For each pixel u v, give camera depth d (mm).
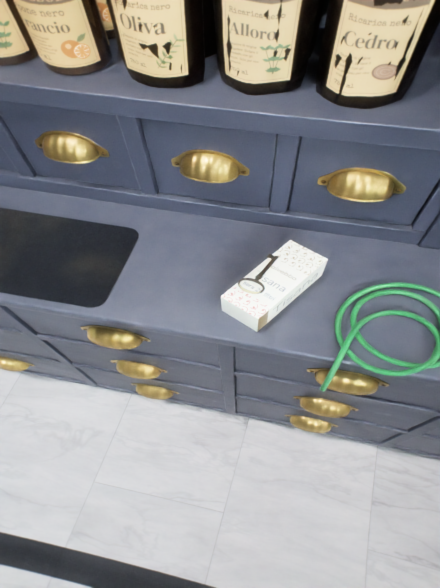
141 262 691
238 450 1258
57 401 1352
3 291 667
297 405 993
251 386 929
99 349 894
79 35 530
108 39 615
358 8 437
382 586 1091
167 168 662
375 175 581
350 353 590
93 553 1143
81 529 1171
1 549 1158
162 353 844
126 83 563
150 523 1172
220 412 1316
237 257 690
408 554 1121
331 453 1246
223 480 1219
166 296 656
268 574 1107
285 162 592
